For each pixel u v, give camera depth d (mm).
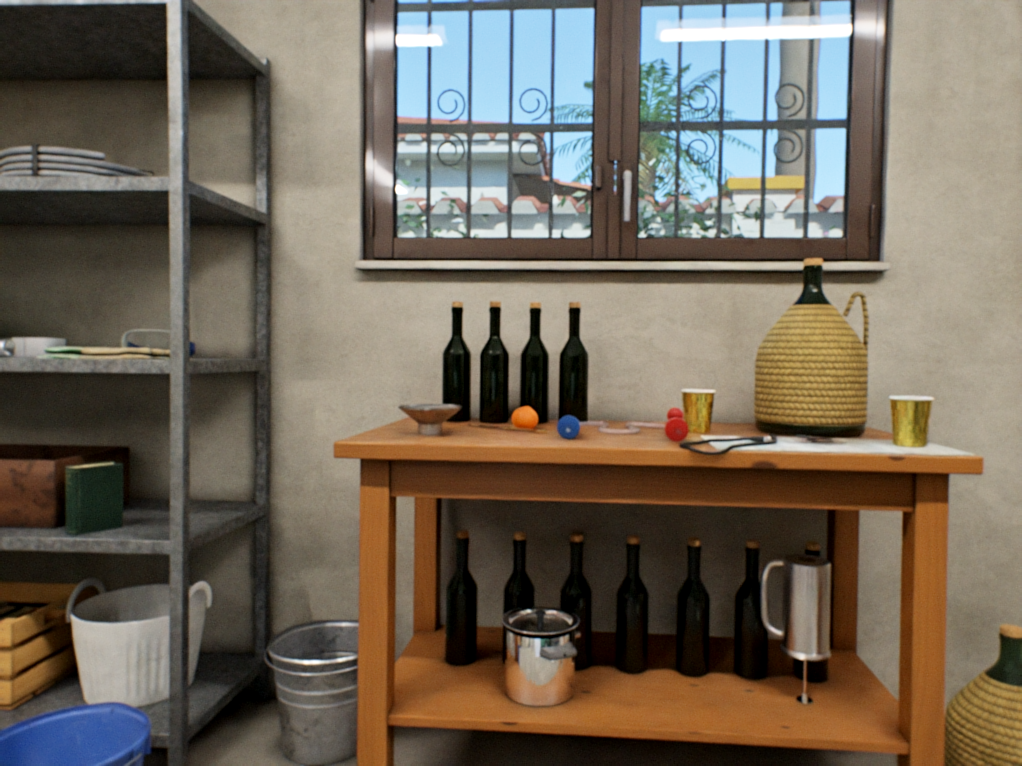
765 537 2014
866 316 1730
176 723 1683
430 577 1956
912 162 1958
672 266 1969
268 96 2071
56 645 1932
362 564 1496
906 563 1447
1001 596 1972
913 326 1969
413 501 2087
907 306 1969
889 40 1971
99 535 1721
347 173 2075
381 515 1490
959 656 1984
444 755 1832
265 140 2060
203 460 2131
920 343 1969
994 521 1968
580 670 1731
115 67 2021
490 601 2078
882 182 1995
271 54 2082
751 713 1538
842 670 1757
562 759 1820
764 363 1714
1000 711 1579
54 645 1925
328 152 2078
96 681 1796
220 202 1816
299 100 2080
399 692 1610
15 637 1797
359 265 2034
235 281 2109
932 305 1964
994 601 1974
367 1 2089
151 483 2145
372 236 2080
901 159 1960
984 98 1940
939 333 1965
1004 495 1964
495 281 2052
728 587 2026
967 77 1942
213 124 2101
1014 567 1967
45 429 2164
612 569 2049
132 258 2130
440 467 1486
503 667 1742
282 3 2076
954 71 1944
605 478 1461
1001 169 1942
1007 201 1943
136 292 2132
